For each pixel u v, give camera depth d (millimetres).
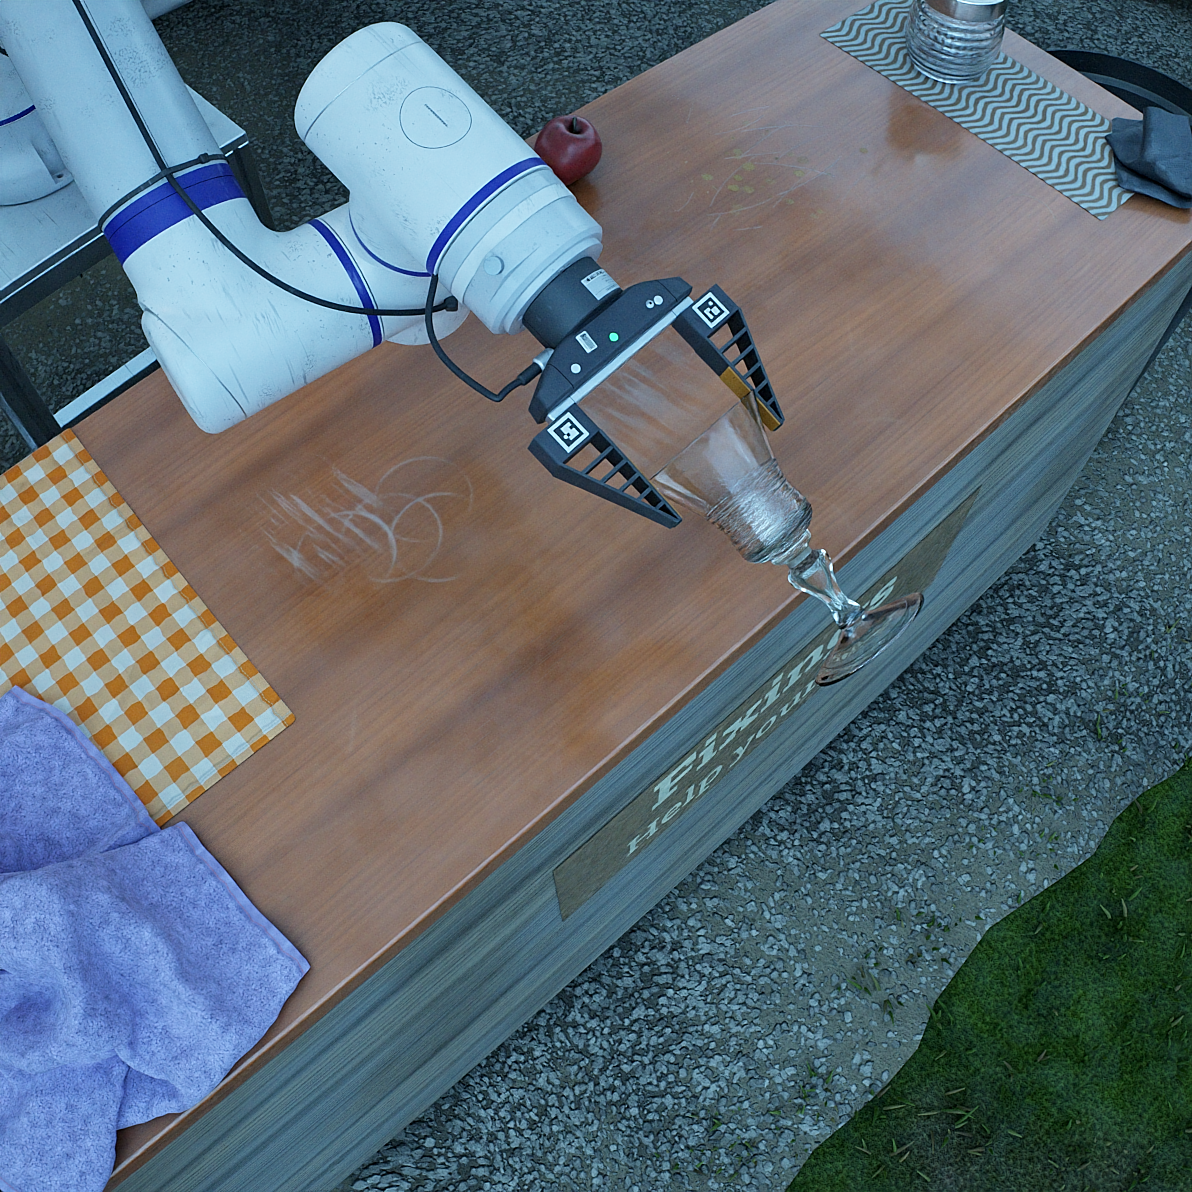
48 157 1294
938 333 1054
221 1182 948
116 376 1957
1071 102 1221
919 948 1646
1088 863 1706
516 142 668
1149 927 1658
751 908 1675
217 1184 943
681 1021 1599
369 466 980
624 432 998
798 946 1649
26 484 970
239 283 722
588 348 677
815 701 1353
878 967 1634
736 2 2684
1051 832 1727
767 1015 1602
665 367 1031
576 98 2500
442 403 1012
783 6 1293
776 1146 1517
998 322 1062
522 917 1037
